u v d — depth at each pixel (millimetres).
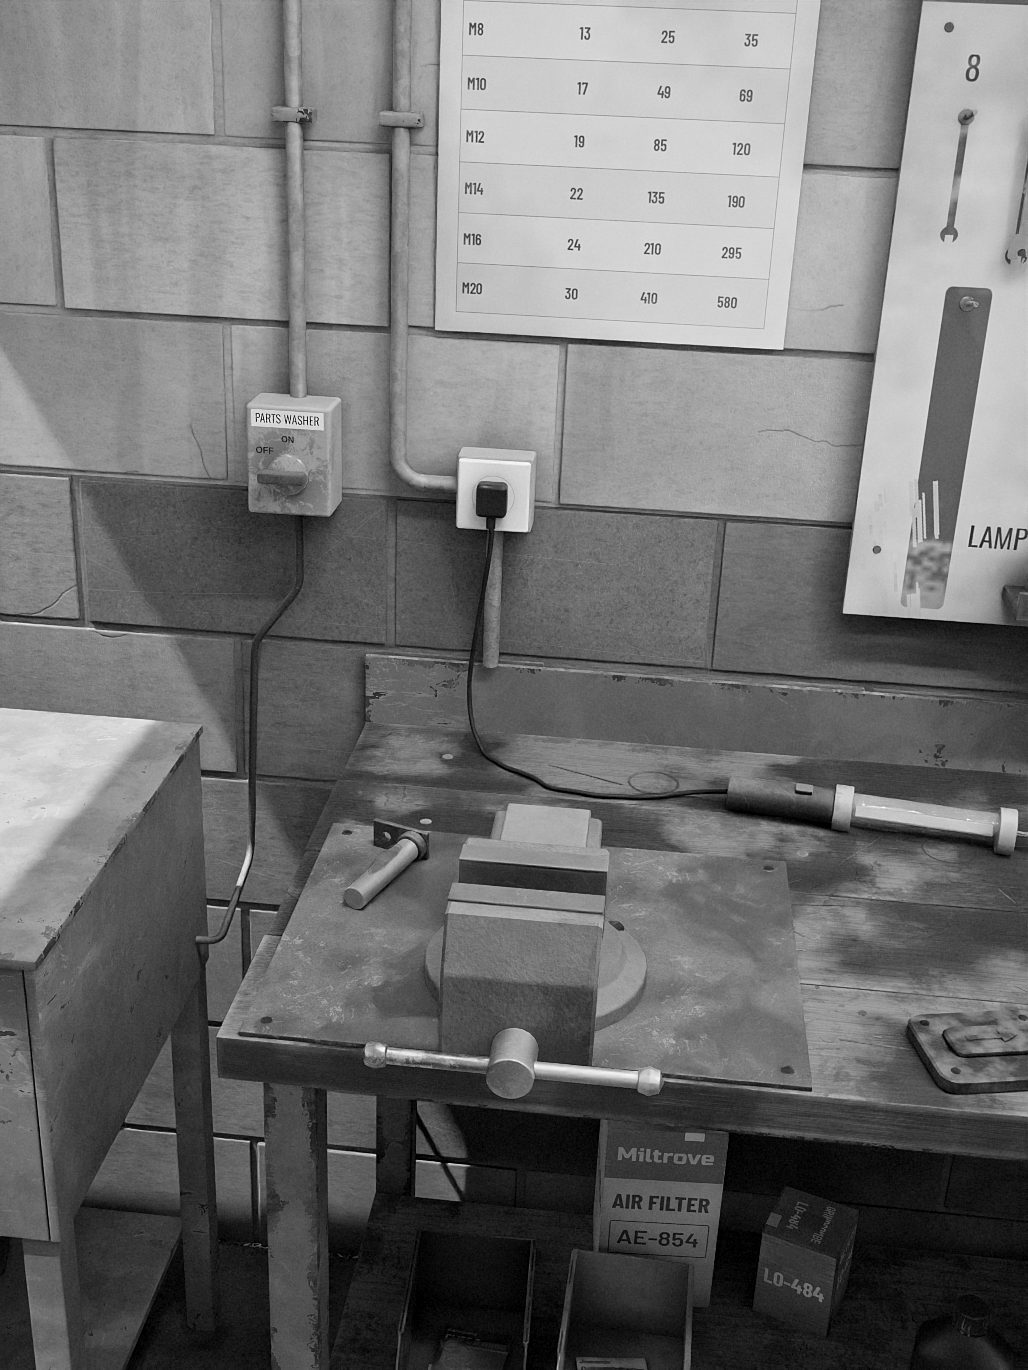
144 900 1719
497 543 1866
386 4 1673
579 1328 1977
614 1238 1982
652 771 1885
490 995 1228
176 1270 2317
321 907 1559
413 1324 1959
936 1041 1372
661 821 1767
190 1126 2069
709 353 1777
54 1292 1569
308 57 1702
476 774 1861
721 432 1811
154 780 1739
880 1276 2086
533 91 1684
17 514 1950
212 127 1742
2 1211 1529
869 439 1758
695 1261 1992
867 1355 1959
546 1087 1346
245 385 1854
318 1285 1518
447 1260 1974
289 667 1992
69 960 1498
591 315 1770
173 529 1933
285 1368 1563
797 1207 2015
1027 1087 1332
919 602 1826
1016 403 1725
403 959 1478
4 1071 1460
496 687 1954
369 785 1823
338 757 2035
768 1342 1973
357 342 1819
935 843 1743
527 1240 1952
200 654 1996
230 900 2139
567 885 1299
